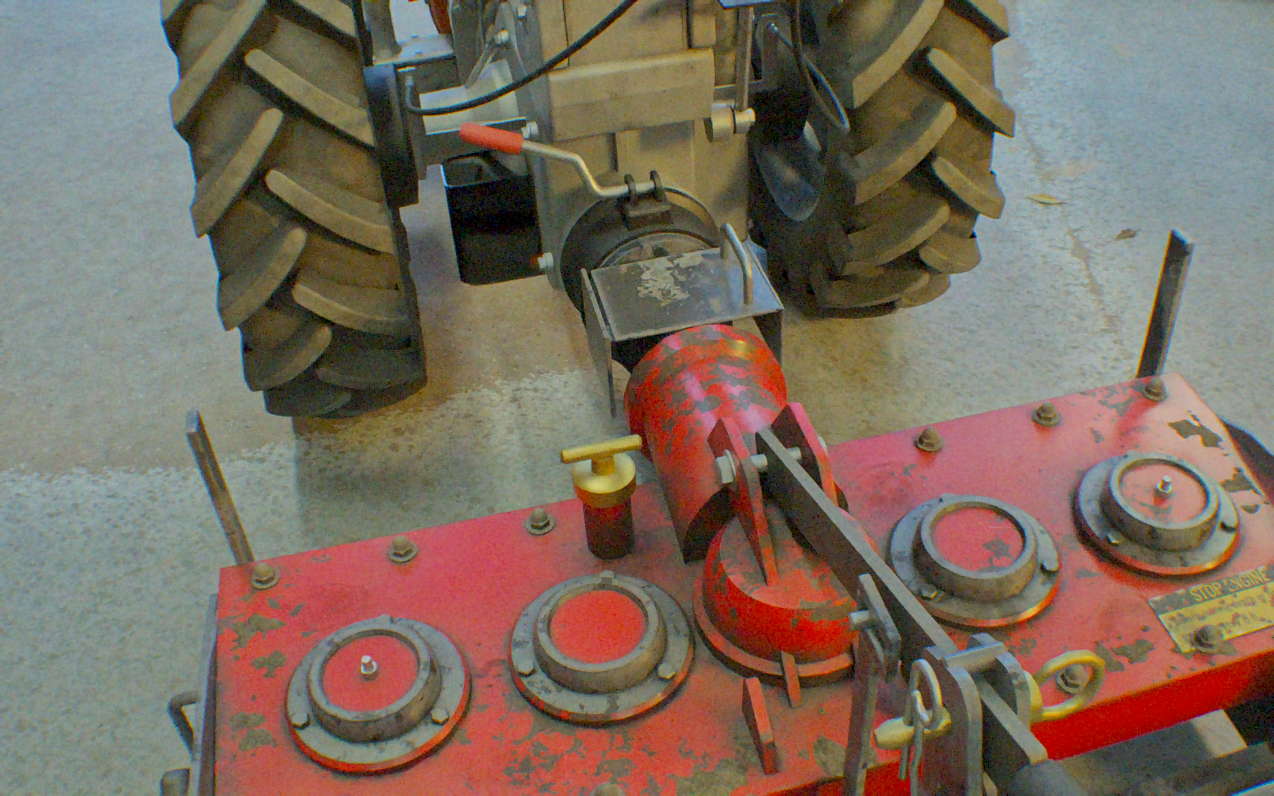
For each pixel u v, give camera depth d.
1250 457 0.837
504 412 1.360
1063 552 0.781
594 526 0.785
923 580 0.759
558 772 0.677
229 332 1.512
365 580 0.799
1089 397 0.899
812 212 1.314
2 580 1.193
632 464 0.773
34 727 1.047
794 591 0.701
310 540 1.220
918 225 1.164
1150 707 0.720
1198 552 0.760
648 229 1.007
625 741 0.691
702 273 0.952
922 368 1.378
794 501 0.694
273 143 0.999
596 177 1.102
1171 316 0.883
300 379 1.177
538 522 0.822
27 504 1.282
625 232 1.012
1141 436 0.862
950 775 0.480
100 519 1.259
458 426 1.346
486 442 1.323
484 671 0.735
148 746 1.029
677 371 0.878
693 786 0.664
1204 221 1.589
